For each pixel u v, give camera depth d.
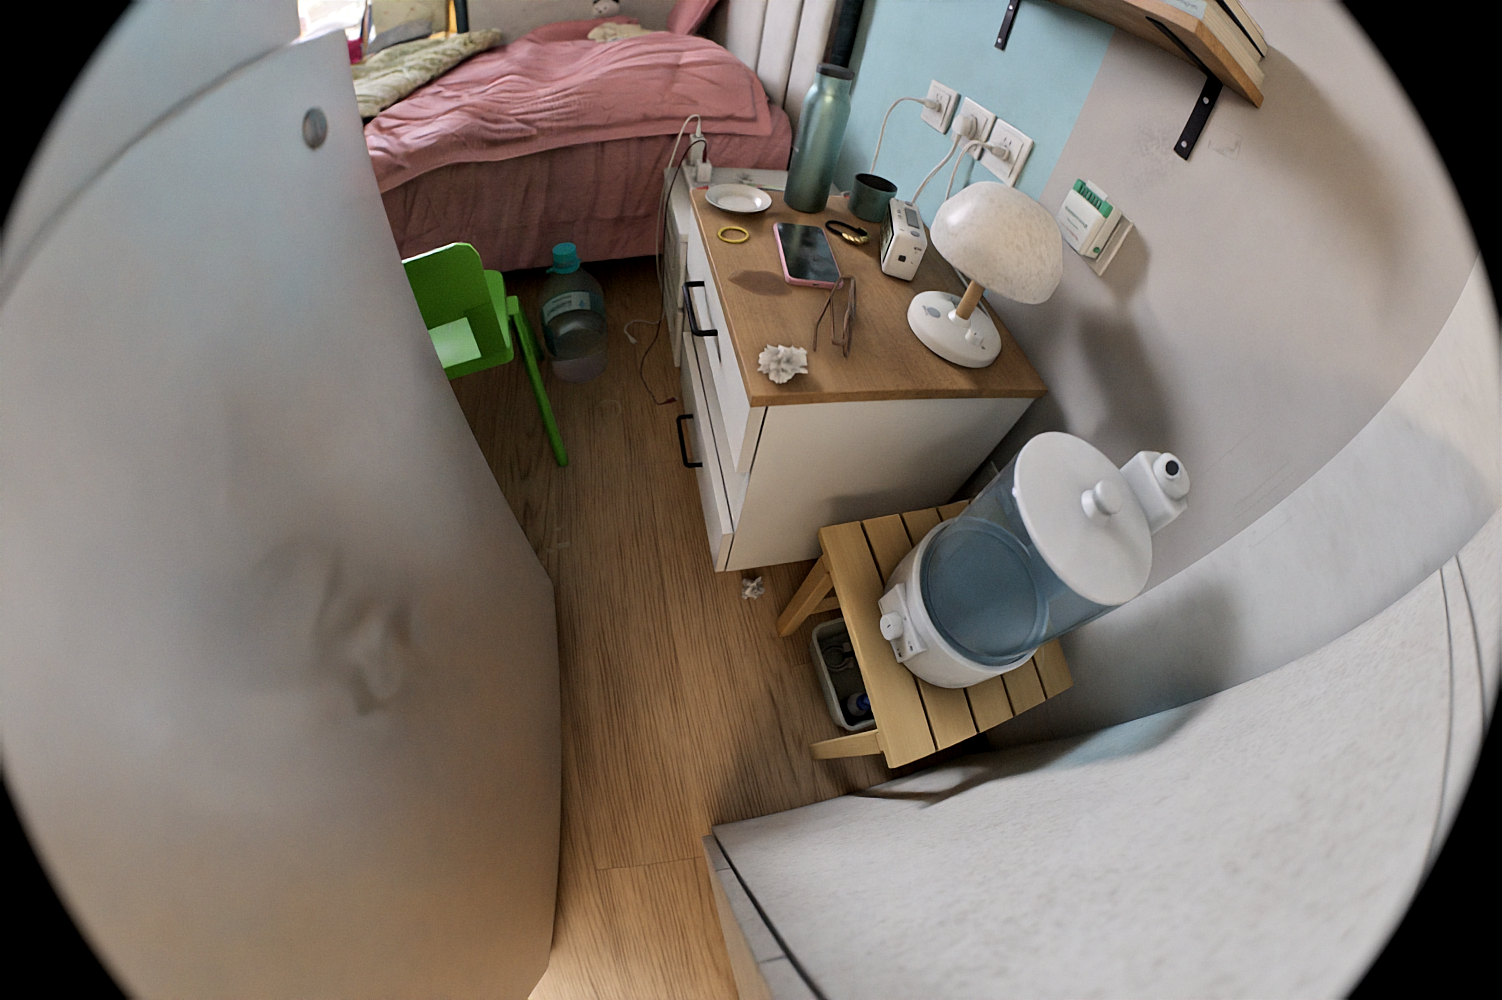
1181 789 0.175
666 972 0.551
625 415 1.088
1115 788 0.245
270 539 0.150
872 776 0.765
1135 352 0.415
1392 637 0.085
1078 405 0.518
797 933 0.205
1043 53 0.370
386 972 0.144
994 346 0.529
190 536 0.099
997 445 0.690
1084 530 0.307
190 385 0.095
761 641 0.872
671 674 0.822
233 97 0.066
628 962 0.553
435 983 0.191
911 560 0.487
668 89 0.848
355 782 0.185
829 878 0.300
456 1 1.296
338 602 0.202
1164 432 0.394
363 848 0.174
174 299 0.078
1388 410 0.117
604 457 1.026
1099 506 0.303
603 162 0.921
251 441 0.136
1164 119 0.262
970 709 0.497
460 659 0.365
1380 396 0.124
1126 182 0.351
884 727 0.475
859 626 0.530
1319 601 0.205
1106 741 0.395
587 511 0.958
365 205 0.211
